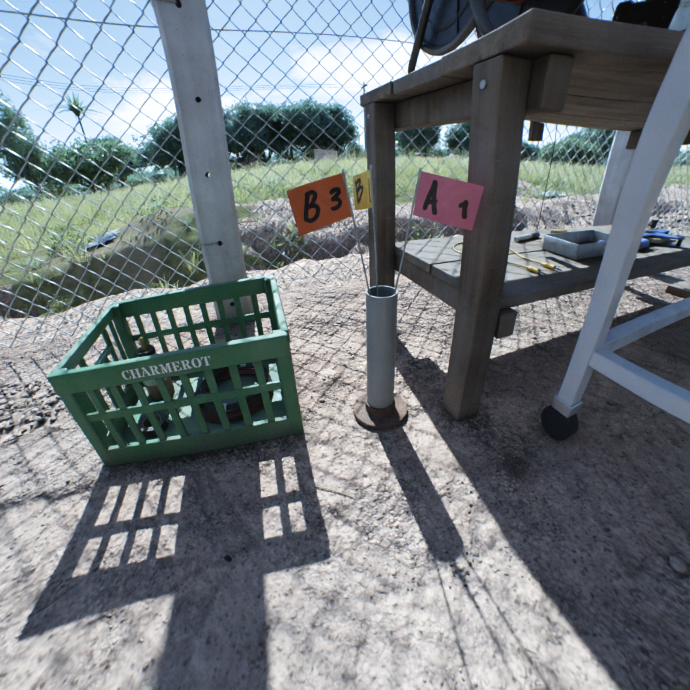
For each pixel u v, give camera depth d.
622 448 0.511
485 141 0.380
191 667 0.294
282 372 0.534
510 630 0.309
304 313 1.069
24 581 0.367
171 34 0.624
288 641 0.313
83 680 0.290
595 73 0.388
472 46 0.353
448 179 0.394
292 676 0.287
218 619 0.331
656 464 0.475
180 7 0.629
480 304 0.485
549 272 0.622
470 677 0.280
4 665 0.303
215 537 0.426
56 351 0.928
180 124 0.720
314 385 0.741
